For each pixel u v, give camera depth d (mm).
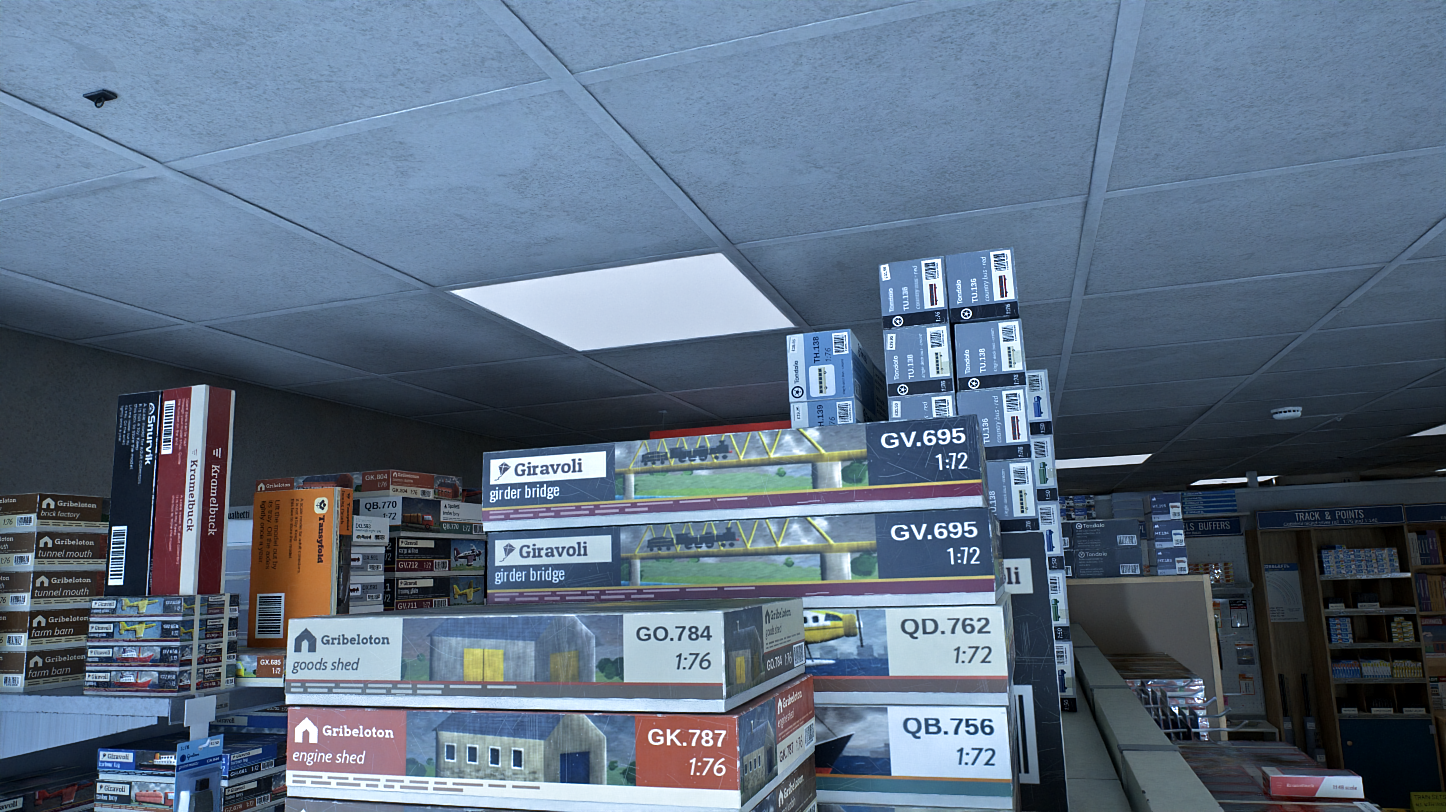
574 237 1536
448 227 1471
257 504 1801
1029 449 1127
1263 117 1187
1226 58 1041
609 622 528
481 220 1446
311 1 882
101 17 892
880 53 1010
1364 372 2971
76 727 1517
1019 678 907
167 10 886
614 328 2122
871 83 1073
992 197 1427
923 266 1202
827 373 1189
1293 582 6391
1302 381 3095
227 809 1552
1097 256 1725
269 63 986
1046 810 882
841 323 2138
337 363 2361
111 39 929
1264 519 6180
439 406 3018
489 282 1749
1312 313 2197
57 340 2038
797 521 716
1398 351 2666
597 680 524
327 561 1737
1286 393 3327
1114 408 3541
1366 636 6209
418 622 567
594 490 772
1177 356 2634
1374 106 1164
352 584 1906
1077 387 3071
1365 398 3509
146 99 1048
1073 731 1289
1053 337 2355
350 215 1410
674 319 2063
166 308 1846
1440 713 5838
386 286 1760
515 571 785
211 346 2152
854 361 1201
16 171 1215
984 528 672
